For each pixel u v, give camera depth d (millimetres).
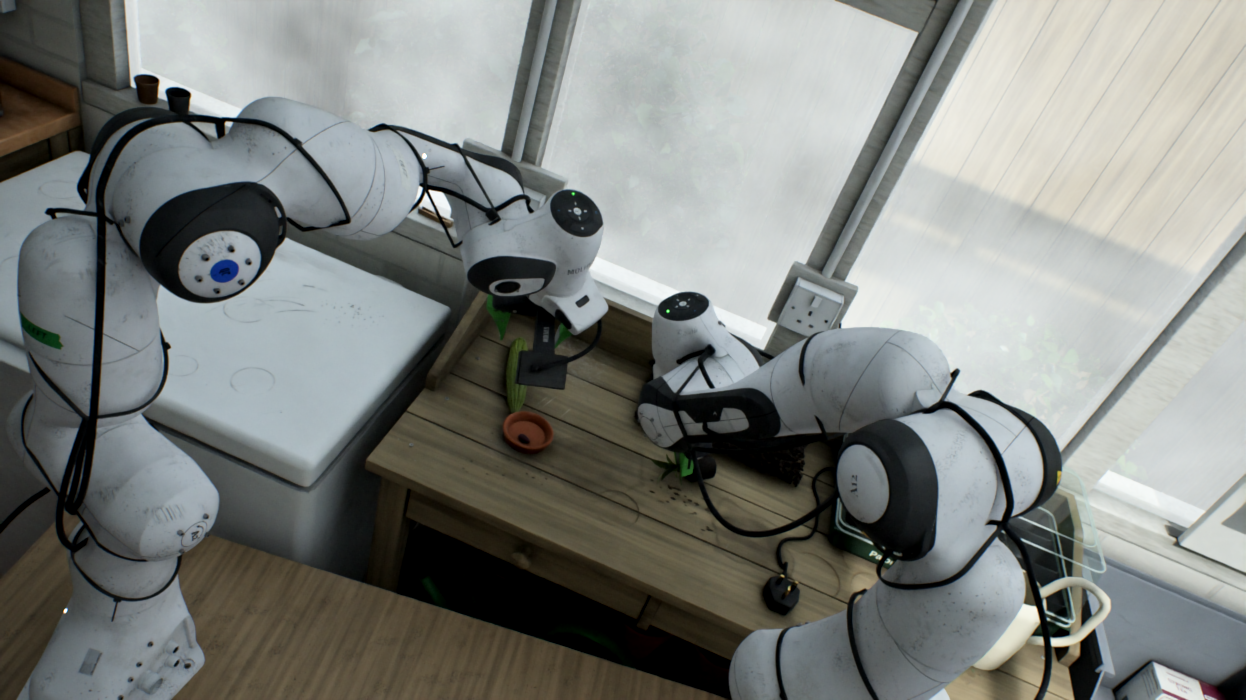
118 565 910
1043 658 1315
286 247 1589
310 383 1337
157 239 681
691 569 1252
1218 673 1605
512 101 1440
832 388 834
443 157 986
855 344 825
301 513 1284
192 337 1341
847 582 1322
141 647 1008
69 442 852
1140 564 1559
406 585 2095
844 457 746
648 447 1431
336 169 787
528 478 1299
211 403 1249
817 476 1491
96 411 727
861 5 1211
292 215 802
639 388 1547
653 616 1281
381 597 1255
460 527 1294
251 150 749
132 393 798
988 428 742
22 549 1579
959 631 731
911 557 725
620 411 1482
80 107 1690
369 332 1470
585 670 1258
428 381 1379
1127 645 1631
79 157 1623
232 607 1178
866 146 1315
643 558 1242
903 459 699
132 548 846
